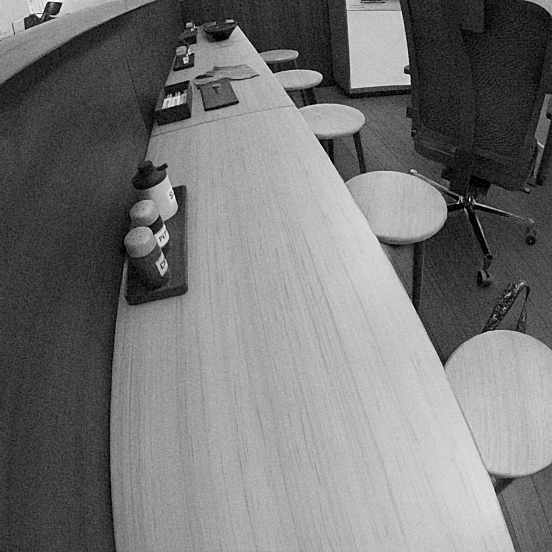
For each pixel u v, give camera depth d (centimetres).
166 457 34.0
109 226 51.9
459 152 113.4
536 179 117.4
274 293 47.6
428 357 38.8
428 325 127.0
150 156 78.8
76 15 35.2
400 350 40.0
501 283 135.0
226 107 93.3
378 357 39.7
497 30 75.0
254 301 47.0
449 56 93.6
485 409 59.4
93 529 25.3
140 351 43.4
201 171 70.5
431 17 85.9
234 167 69.9
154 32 109.3
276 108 89.0
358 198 105.0
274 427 35.6
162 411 37.7
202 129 84.8
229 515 29.6
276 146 73.9
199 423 36.5
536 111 85.1
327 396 37.4
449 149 123.4
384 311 43.8
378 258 49.7
